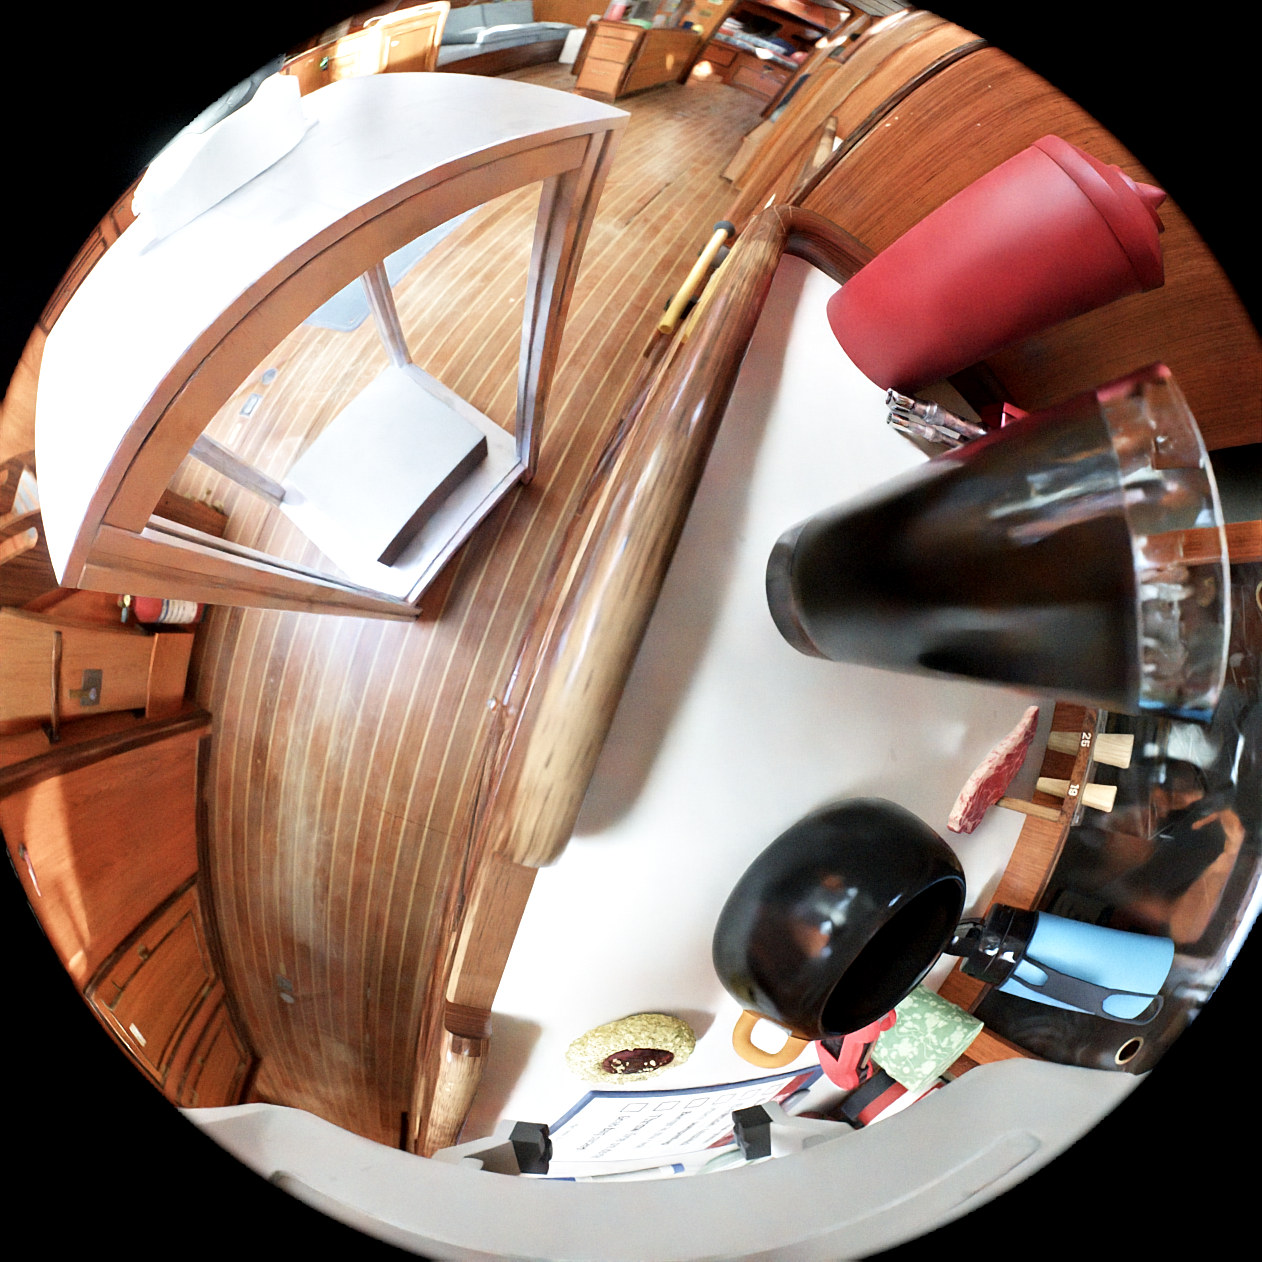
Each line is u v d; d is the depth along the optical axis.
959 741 0.197
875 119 0.066
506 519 0.980
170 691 0.551
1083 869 0.286
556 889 0.127
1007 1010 0.179
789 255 0.171
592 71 0.776
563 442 1.025
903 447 0.185
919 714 0.182
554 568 0.662
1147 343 0.070
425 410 0.689
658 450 0.109
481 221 0.927
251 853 0.701
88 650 0.257
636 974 0.134
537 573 1.002
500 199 0.942
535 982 0.122
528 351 0.469
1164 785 0.155
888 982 0.117
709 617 0.146
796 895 0.115
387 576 0.758
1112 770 0.232
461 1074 0.079
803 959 0.097
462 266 0.920
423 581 0.792
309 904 0.749
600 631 0.102
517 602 0.986
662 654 0.140
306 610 0.365
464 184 0.133
